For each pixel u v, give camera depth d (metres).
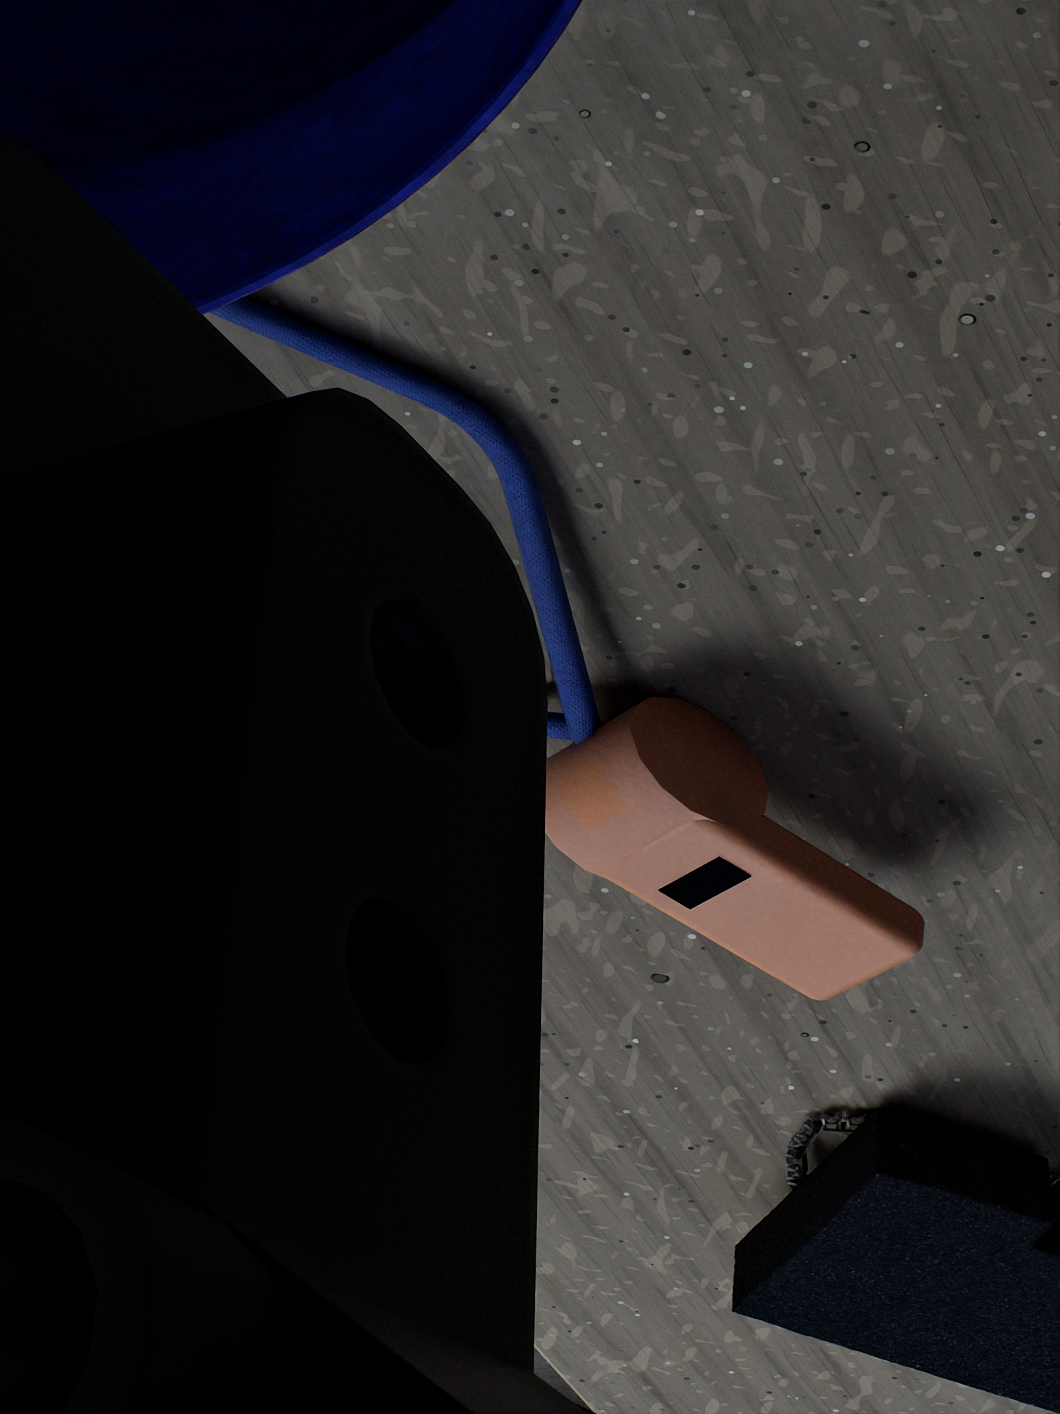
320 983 0.065
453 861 0.074
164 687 0.068
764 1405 0.437
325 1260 0.061
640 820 0.310
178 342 0.085
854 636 0.311
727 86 0.261
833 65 0.257
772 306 0.280
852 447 0.291
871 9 0.252
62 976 0.063
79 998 0.063
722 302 0.280
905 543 0.300
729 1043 0.368
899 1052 0.365
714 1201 0.396
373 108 0.153
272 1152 0.061
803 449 0.293
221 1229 0.055
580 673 0.312
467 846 0.076
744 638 0.314
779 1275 0.369
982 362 0.281
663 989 0.362
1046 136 0.260
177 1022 0.061
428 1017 0.071
